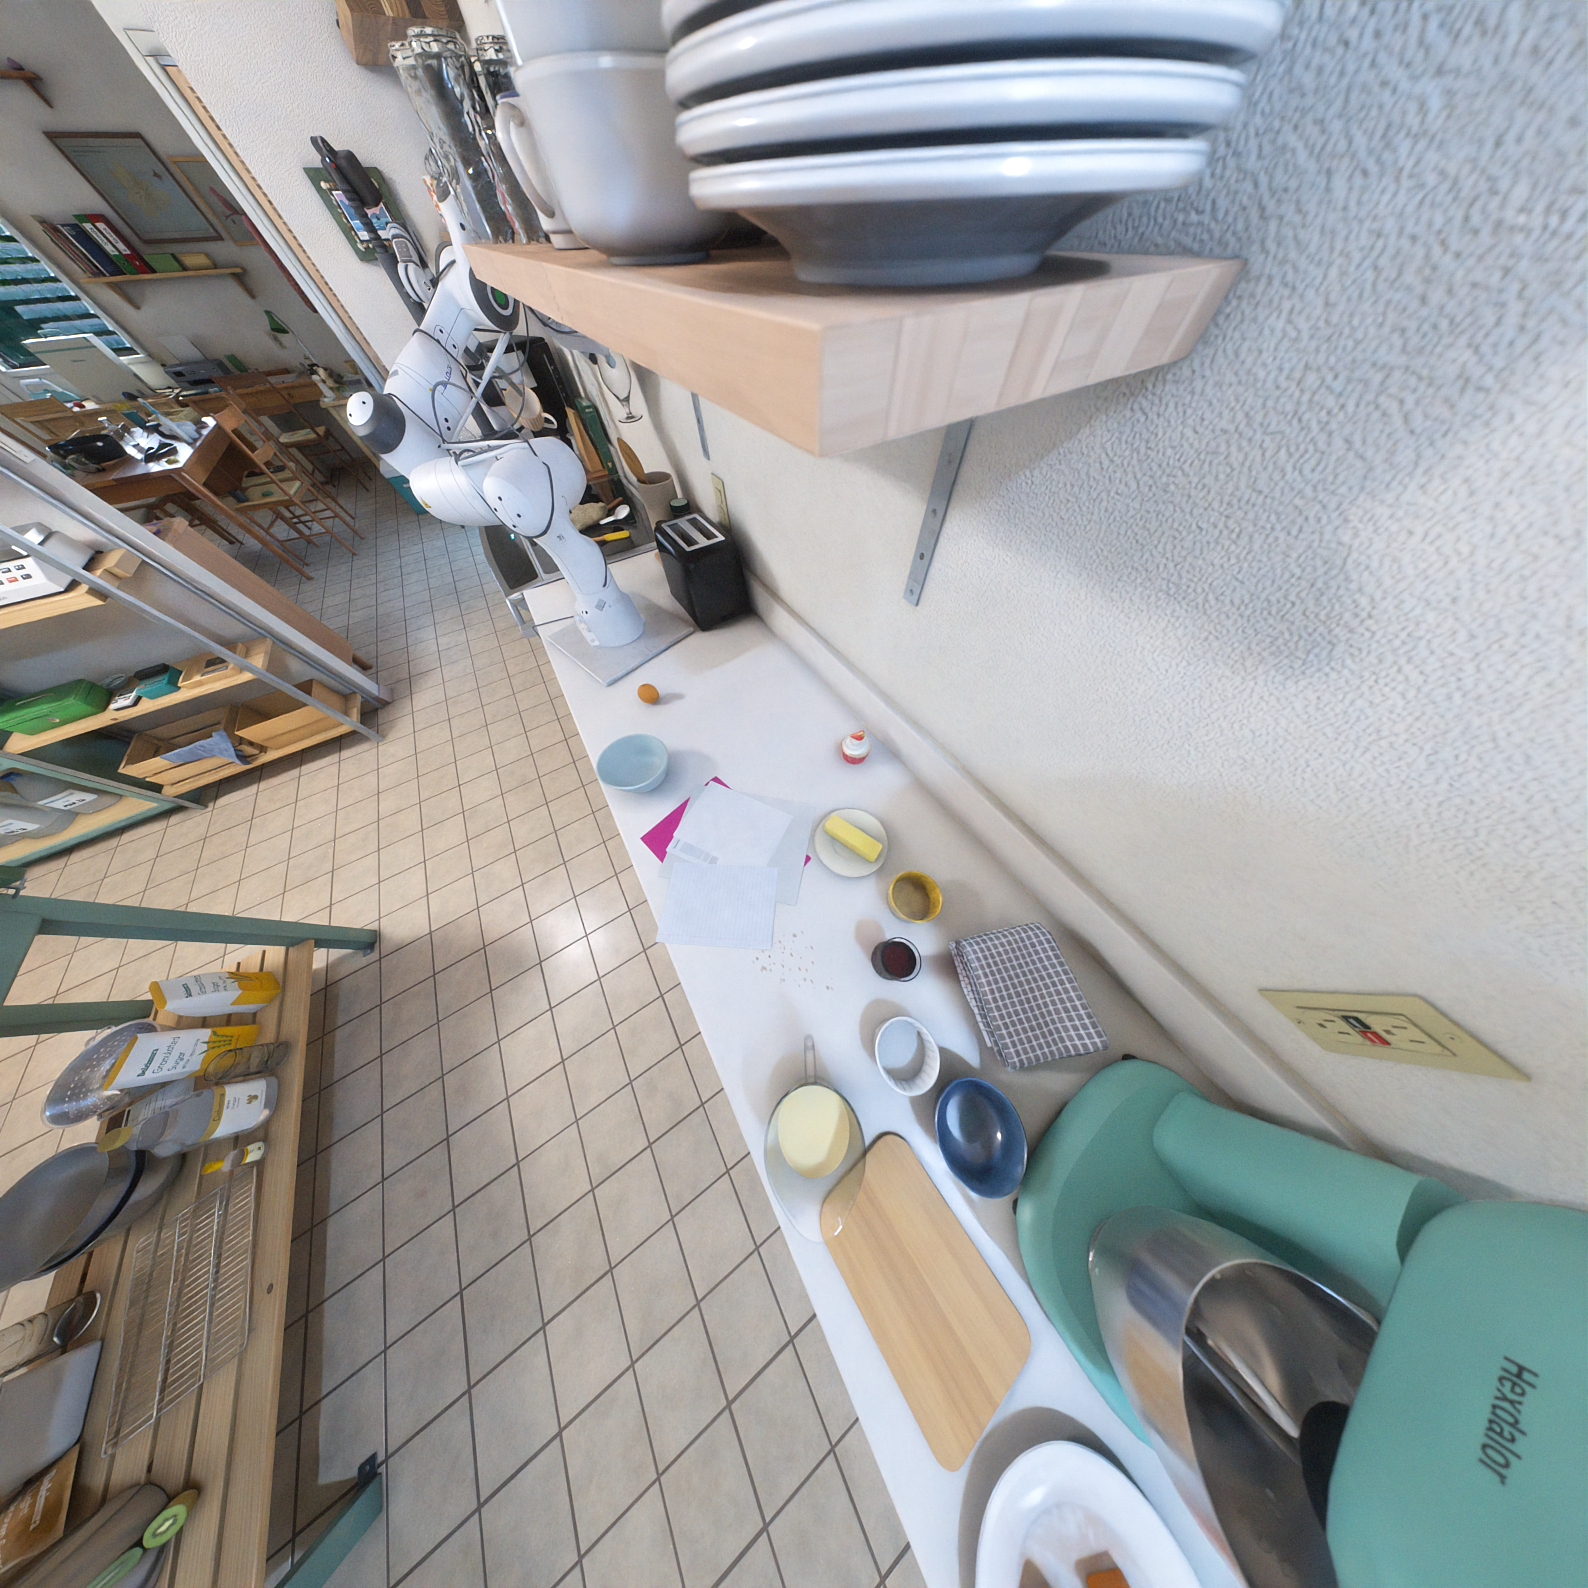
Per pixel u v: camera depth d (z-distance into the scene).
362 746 1.990
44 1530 0.674
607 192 0.236
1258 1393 0.252
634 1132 1.129
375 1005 1.329
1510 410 0.165
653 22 0.197
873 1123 0.455
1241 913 0.362
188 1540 0.679
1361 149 0.164
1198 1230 0.300
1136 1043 0.491
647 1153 1.103
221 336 3.396
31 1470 0.690
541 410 1.163
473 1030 1.281
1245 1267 0.326
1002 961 0.487
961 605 0.463
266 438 2.835
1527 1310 0.198
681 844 0.659
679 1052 1.234
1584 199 0.138
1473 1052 0.270
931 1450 0.330
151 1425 0.746
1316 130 0.170
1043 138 0.127
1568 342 0.150
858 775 0.731
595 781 1.830
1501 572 0.183
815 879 0.621
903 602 0.547
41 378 3.128
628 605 0.921
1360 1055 0.331
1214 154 0.193
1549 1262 0.205
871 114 0.115
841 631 0.732
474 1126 1.145
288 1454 0.845
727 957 0.560
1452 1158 0.315
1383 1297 0.263
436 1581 0.761
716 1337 0.919
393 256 0.992
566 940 1.433
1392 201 0.164
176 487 2.344
